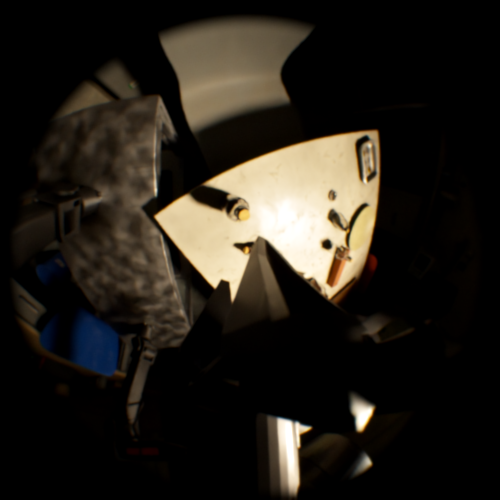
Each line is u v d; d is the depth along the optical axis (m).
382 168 0.802
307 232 0.356
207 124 0.335
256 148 0.431
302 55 0.365
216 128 0.353
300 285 0.064
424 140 0.313
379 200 1.041
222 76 0.225
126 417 0.141
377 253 1.382
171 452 0.089
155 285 0.337
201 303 1.364
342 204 0.348
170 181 0.578
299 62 0.410
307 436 0.855
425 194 0.526
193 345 0.089
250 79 0.259
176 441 0.108
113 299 0.302
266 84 0.285
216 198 0.234
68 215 0.096
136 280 0.306
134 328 0.389
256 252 0.063
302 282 0.063
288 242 0.350
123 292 0.306
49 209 0.060
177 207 0.217
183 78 0.182
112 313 0.322
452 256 0.587
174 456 0.083
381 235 1.211
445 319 0.715
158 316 0.399
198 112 0.299
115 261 0.258
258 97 0.317
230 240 0.291
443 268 0.733
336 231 0.400
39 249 0.054
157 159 0.211
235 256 0.317
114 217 0.213
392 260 1.173
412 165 0.518
